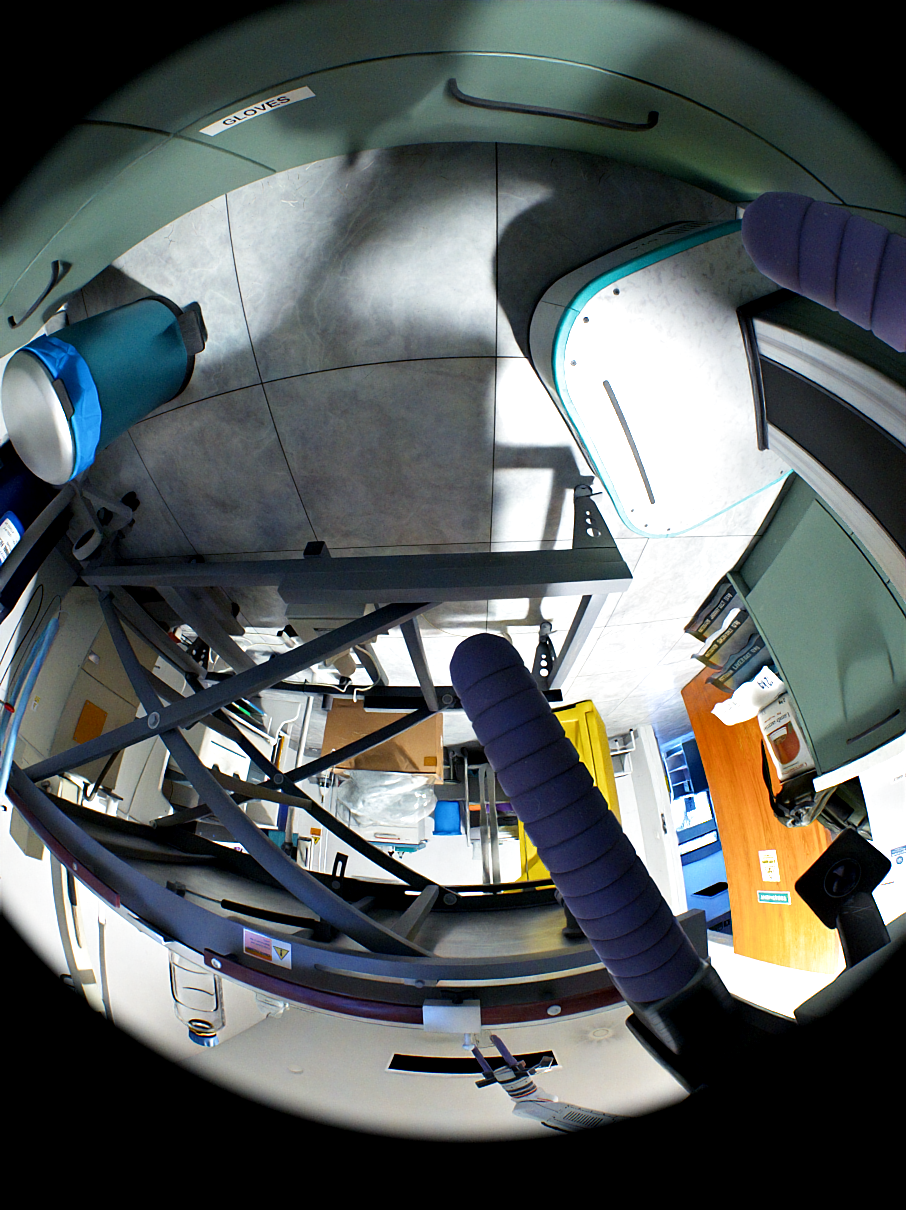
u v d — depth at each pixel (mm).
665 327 319
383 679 1038
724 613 1172
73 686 514
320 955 180
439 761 1575
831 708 528
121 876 163
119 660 736
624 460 465
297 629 677
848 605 524
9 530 295
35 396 172
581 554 610
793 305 225
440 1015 118
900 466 138
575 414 416
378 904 573
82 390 243
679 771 4401
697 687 1844
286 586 566
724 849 1175
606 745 2083
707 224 236
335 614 652
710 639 1164
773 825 880
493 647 69
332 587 564
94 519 671
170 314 396
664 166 198
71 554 826
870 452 179
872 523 212
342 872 626
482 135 202
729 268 243
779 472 465
